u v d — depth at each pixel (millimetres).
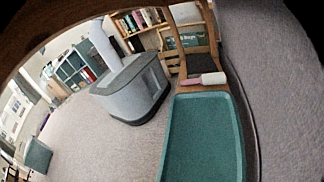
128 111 625
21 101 1544
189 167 291
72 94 2116
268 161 150
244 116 333
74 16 55
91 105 1224
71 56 1277
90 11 69
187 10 759
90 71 1533
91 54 1187
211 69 445
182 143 341
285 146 94
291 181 52
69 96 2180
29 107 1861
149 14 793
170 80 889
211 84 408
